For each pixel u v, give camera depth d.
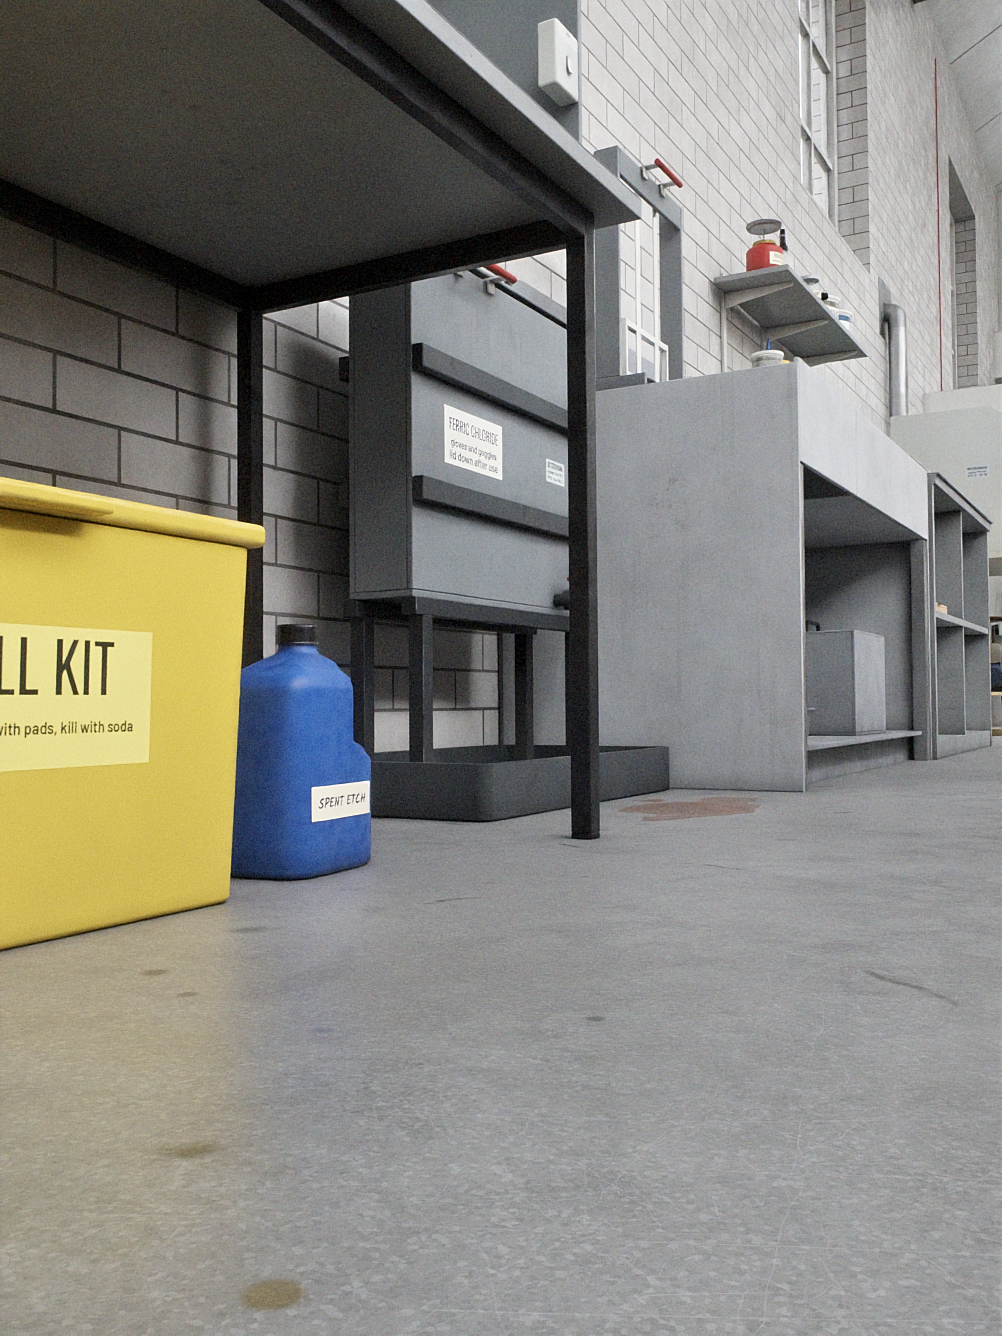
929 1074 0.583
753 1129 0.510
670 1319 0.354
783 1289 0.371
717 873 1.268
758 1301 0.364
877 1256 0.393
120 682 0.983
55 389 1.670
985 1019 0.682
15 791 0.897
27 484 0.867
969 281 9.682
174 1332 0.348
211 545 1.074
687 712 2.506
